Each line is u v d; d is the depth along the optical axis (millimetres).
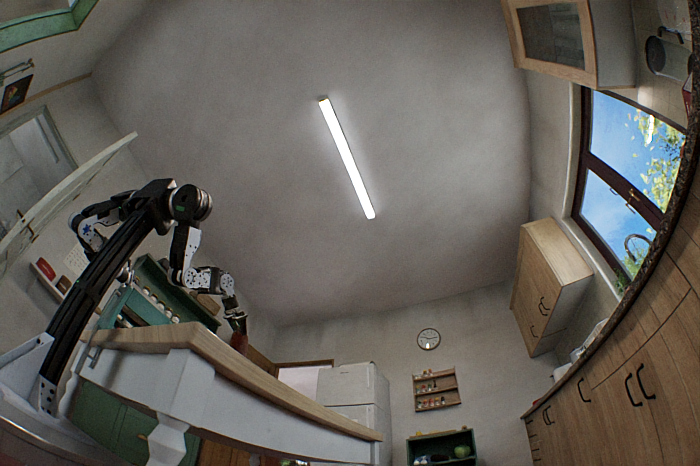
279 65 1648
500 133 1941
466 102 1801
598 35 505
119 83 1518
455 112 1864
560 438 1023
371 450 896
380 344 3195
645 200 839
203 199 665
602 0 395
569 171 1506
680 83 312
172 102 1748
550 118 1494
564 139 1413
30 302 789
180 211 627
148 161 2102
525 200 2363
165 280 2127
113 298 583
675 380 264
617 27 444
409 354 2948
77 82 1226
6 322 531
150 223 616
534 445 1493
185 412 270
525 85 1634
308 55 1608
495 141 1993
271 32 1472
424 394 2468
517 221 2541
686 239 277
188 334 328
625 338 557
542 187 1993
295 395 521
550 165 1737
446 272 3063
